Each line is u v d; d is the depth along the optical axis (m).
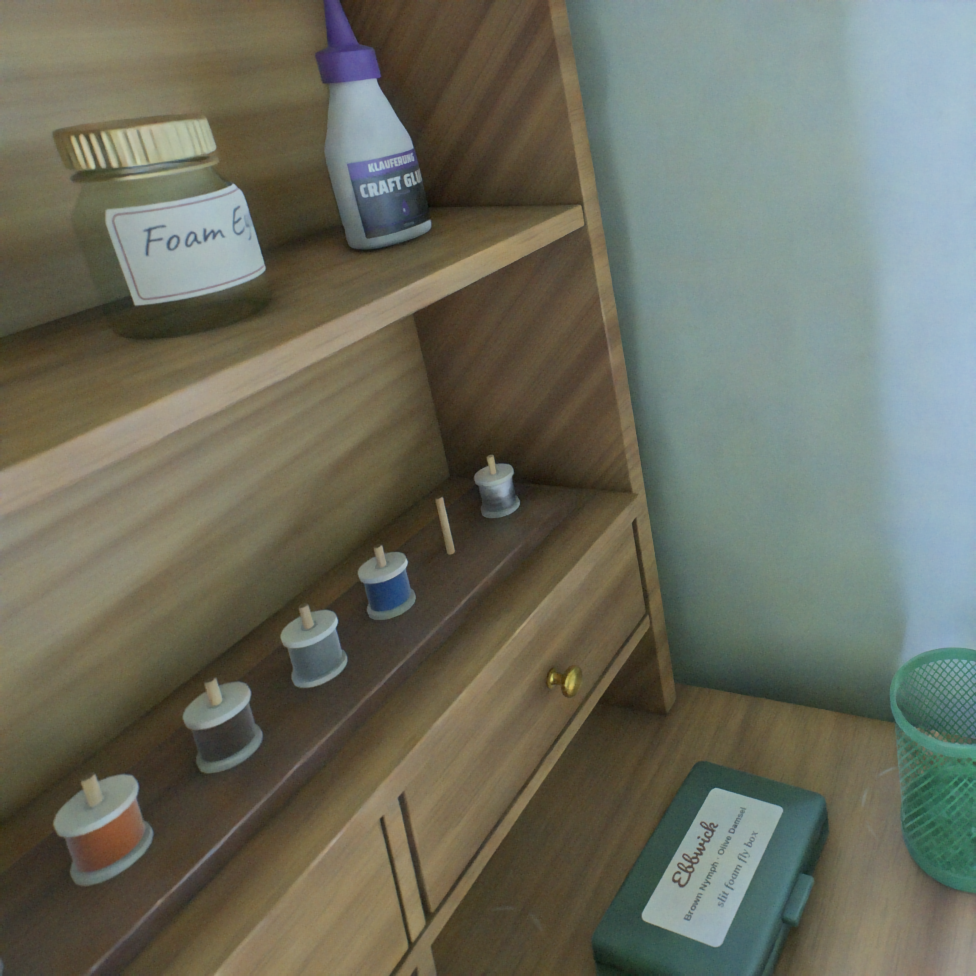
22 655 0.464
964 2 0.543
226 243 0.422
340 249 0.551
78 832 0.399
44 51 0.465
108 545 0.495
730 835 0.592
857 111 0.585
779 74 0.594
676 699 0.743
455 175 0.630
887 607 0.699
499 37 0.585
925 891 0.577
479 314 0.663
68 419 0.342
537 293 0.640
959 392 0.623
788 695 0.759
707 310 0.668
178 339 0.417
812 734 0.695
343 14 0.520
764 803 0.610
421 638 0.522
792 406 0.670
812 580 0.714
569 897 0.600
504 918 0.593
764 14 0.585
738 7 0.589
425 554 0.601
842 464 0.672
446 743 0.497
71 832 0.399
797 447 0.680
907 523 0.670
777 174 0.616
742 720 0.715
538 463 0.690
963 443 0.634
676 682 0.796
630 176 0.654
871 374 0.641
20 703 0.465
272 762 0.452
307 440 0.601
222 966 0.378
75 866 0.410
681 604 0.767
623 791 0.668
